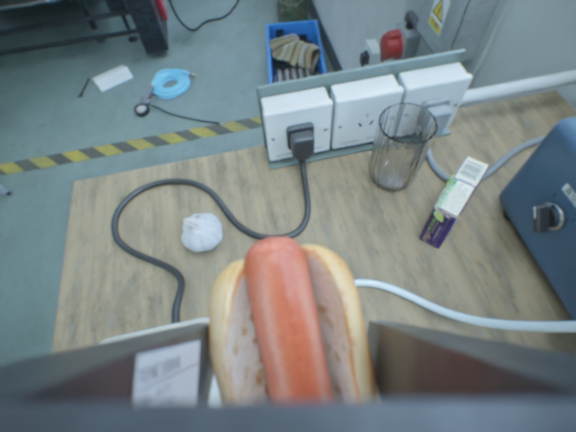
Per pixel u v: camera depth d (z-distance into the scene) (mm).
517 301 401
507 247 435
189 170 521
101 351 62
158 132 1704
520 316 393
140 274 440
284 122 449
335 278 102
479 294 407
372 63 1263
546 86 502
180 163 528
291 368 98
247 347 110
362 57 1270
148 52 1938
